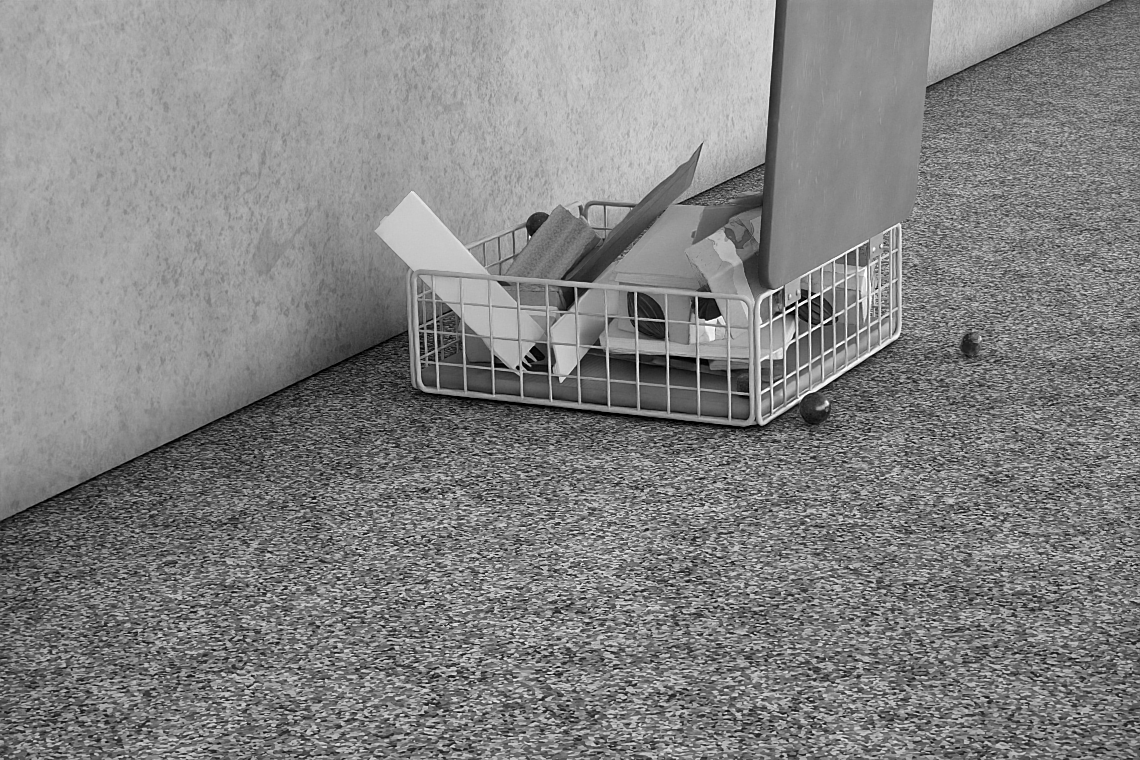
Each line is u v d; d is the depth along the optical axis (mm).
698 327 1858
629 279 1946
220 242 1914
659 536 1630
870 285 2065
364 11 2080
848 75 1887
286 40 1975
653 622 1477
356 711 1360
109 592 1561
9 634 1494
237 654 1449
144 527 1685
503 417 1919
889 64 1963
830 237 1913
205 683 1407
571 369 1954
